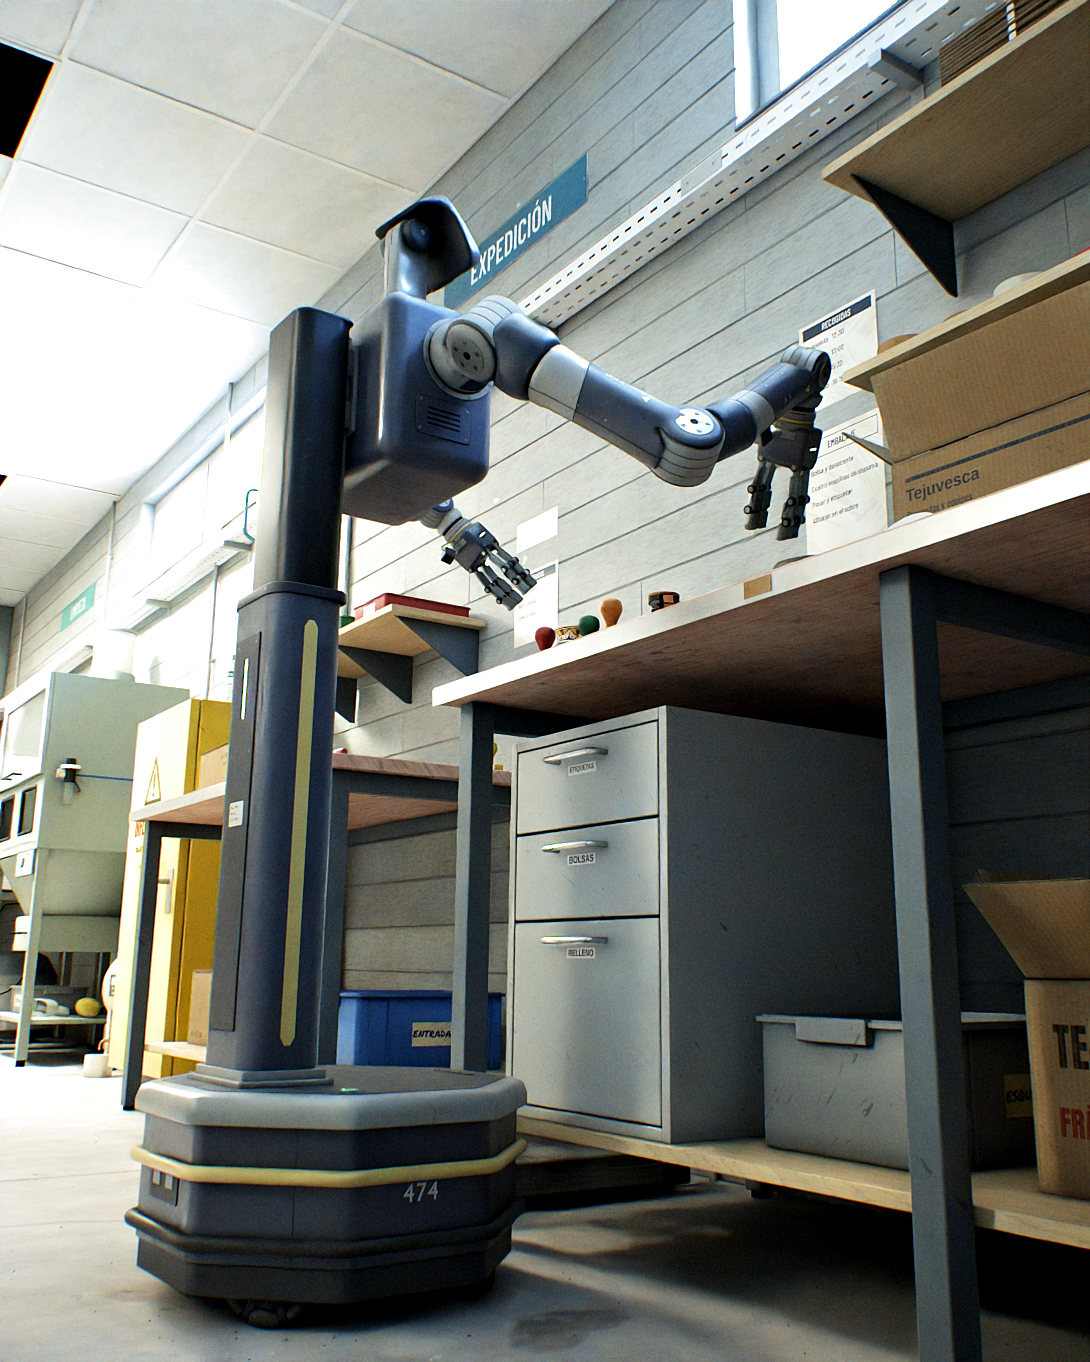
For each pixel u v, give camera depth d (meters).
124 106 3.979
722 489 2.830
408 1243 1.488
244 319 5.282
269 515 1.829
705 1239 1.980
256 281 4.991
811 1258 1.858
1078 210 2.150
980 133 2.115
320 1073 1.635
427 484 1.913
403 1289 1.494
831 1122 1.603
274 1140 1.500
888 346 2.159
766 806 1.922
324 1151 1.488
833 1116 1.601
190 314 5.255
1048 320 1.498
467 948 2.083
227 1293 1.471
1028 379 1.528
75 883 5.421
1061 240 2.171
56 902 5.437
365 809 3.478
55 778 5.313
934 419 1.634
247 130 4.082
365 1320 1.510
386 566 4.240
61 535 8.000
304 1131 1.497
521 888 2.096
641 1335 1.461
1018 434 1.542
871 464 2.462
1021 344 1.528
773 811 1.928
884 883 2.034
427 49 3.719
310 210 4.518
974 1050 1.543
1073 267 1.814
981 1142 1.519
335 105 3.962
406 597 3.559
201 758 3.884
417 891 3.734
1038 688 2.000
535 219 3.712
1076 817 1.991
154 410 6.170
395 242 2.038
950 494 1.610
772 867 1.905
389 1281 1.486
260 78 3.848
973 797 2.157
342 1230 1.465
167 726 4.325
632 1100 1.783
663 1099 1.730
